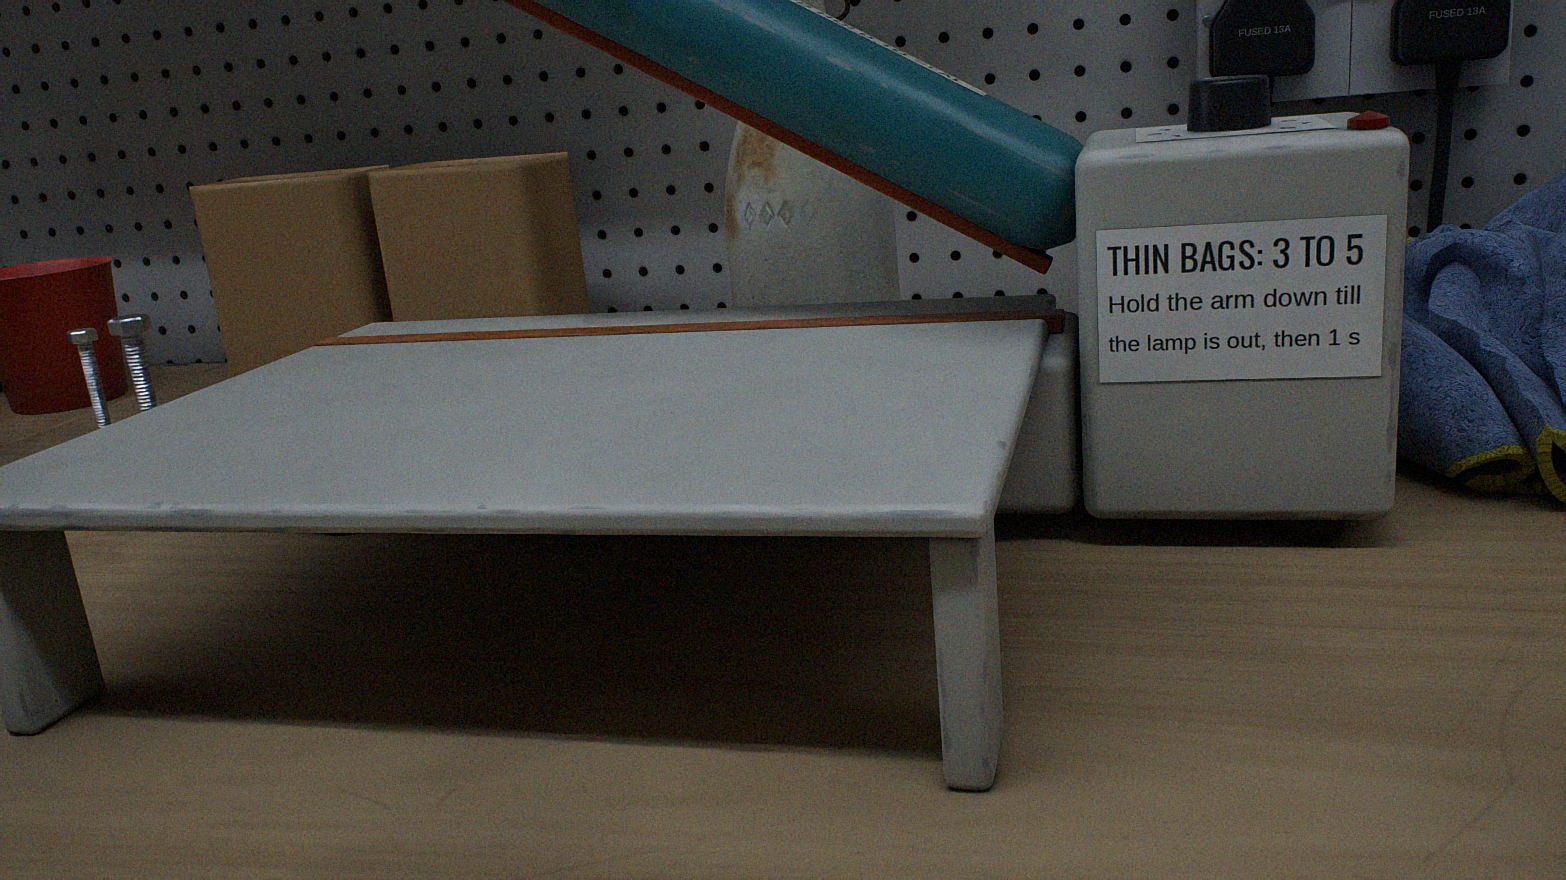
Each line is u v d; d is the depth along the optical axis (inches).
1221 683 13.67
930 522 11.16
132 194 35.66
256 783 13.52
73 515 13.60
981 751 11.92
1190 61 27.85
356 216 29.87
